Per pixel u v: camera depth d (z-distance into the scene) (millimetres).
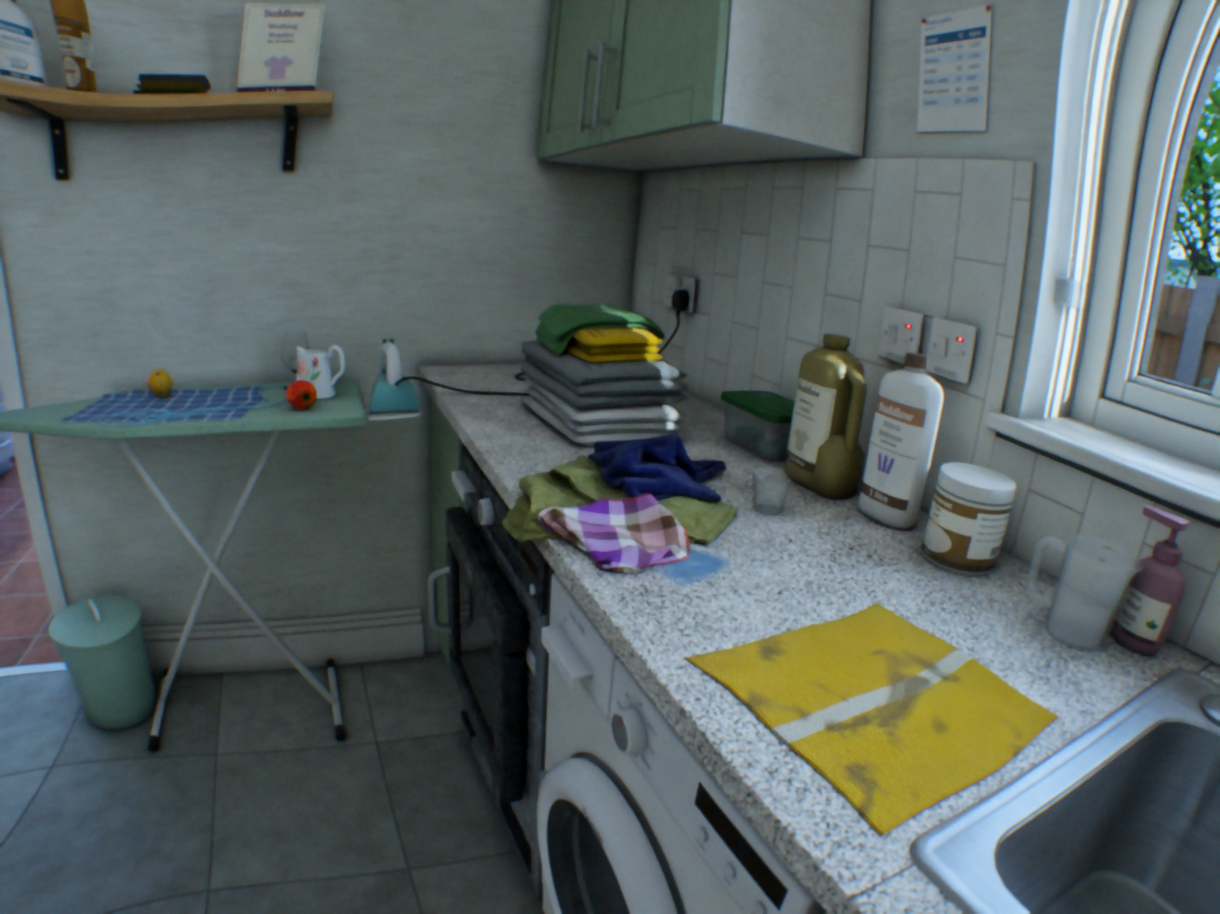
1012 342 877
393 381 1482
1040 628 692
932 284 1007
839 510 1024
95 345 1421
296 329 1650
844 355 1053
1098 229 860
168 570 1672
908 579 810
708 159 1462
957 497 818
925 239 1009
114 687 1420
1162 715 517
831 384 1043
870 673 611
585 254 1907
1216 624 604
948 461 1005
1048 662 623
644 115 1184
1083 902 526
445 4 1520
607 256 1934
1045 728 515
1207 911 503
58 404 1315
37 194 1254
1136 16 755
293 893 1134
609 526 860
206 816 1271
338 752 1593
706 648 646
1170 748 519
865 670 616
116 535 1577
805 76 1023
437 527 1843
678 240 1731
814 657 636
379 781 1521
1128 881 547
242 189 1478
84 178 1288
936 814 428
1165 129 749
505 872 1305
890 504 961
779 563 836
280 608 1849
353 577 1918
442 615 1882
